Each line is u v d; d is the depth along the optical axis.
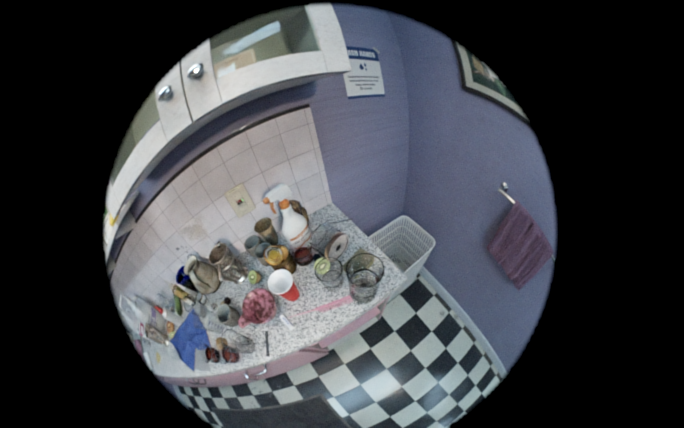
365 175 0.837
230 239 0.642
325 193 0.770
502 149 0.318
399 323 1.148
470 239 0.736
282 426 0.550
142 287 0.396
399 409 0.598
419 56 0.337
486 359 0.567
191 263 0.523
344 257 0.613
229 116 0.370
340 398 0.791
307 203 0.753
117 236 0.147
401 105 0.644
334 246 0.557
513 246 0.381
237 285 0.601
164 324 0.454
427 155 0.773
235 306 0.538
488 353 0.589
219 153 0.424
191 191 0.431
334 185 0.779
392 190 1.030
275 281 0.499
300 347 0.422
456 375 0.635
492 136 0.335
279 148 0.535
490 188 0.486
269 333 0.461
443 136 0.600
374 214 1.082
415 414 0.497
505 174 0.364
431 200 0.926
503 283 0.522
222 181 0.489
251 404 0.713
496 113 0.235
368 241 0.640
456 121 0.473
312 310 0.499
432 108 0.544
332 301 0.512
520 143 0.195
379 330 1.149
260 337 0.452
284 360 0.562
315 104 0.491
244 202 0.581
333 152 0.666
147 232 0.355
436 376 0.719
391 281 0.518
